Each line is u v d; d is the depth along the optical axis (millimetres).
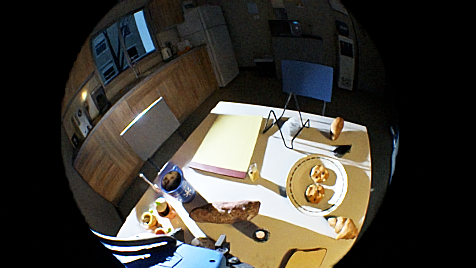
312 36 1649
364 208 195
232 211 307
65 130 656
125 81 1597
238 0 1824
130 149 1392
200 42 2082
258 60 2370
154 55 1900
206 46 2097
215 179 459
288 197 335
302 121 512
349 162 342
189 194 395
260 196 378
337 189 297
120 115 1221
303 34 1781
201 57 2084
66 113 651
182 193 370
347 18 875
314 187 329
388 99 1140
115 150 1209
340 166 335
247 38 2438
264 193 382
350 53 1302
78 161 707
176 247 91
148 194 463
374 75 1153
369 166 284
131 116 1351
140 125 779
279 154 465
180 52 1807
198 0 2066
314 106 1659
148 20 1543
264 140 527
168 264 58
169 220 372
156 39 1834
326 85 739
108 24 854
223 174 458
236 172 451
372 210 439
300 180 370
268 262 221
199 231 333
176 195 360
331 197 290
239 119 640
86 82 966
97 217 502
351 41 1068
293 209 318
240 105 730
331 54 1741
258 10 1855
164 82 1650
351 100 1528
